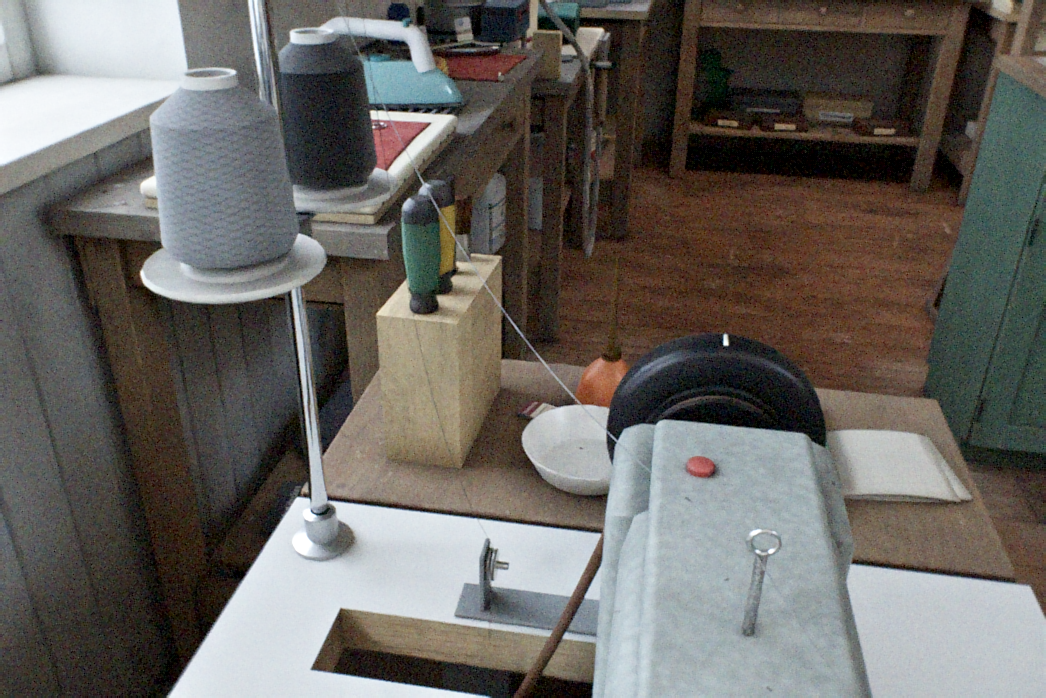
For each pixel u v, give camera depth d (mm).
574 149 3232
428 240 731
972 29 4235
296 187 645
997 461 2176
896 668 617
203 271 509
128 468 1408
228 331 1696
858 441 851
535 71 2078
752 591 284
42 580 1226
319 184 627
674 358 489
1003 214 2009
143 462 1360
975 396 2079
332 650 654
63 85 1433
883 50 4343
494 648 655
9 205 1101
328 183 628
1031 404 2036
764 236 3549
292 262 535
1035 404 2034
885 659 624
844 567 371
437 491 788
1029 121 1910
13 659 1183
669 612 302
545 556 714
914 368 2606
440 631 656
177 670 1593
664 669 280
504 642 650
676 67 4544
